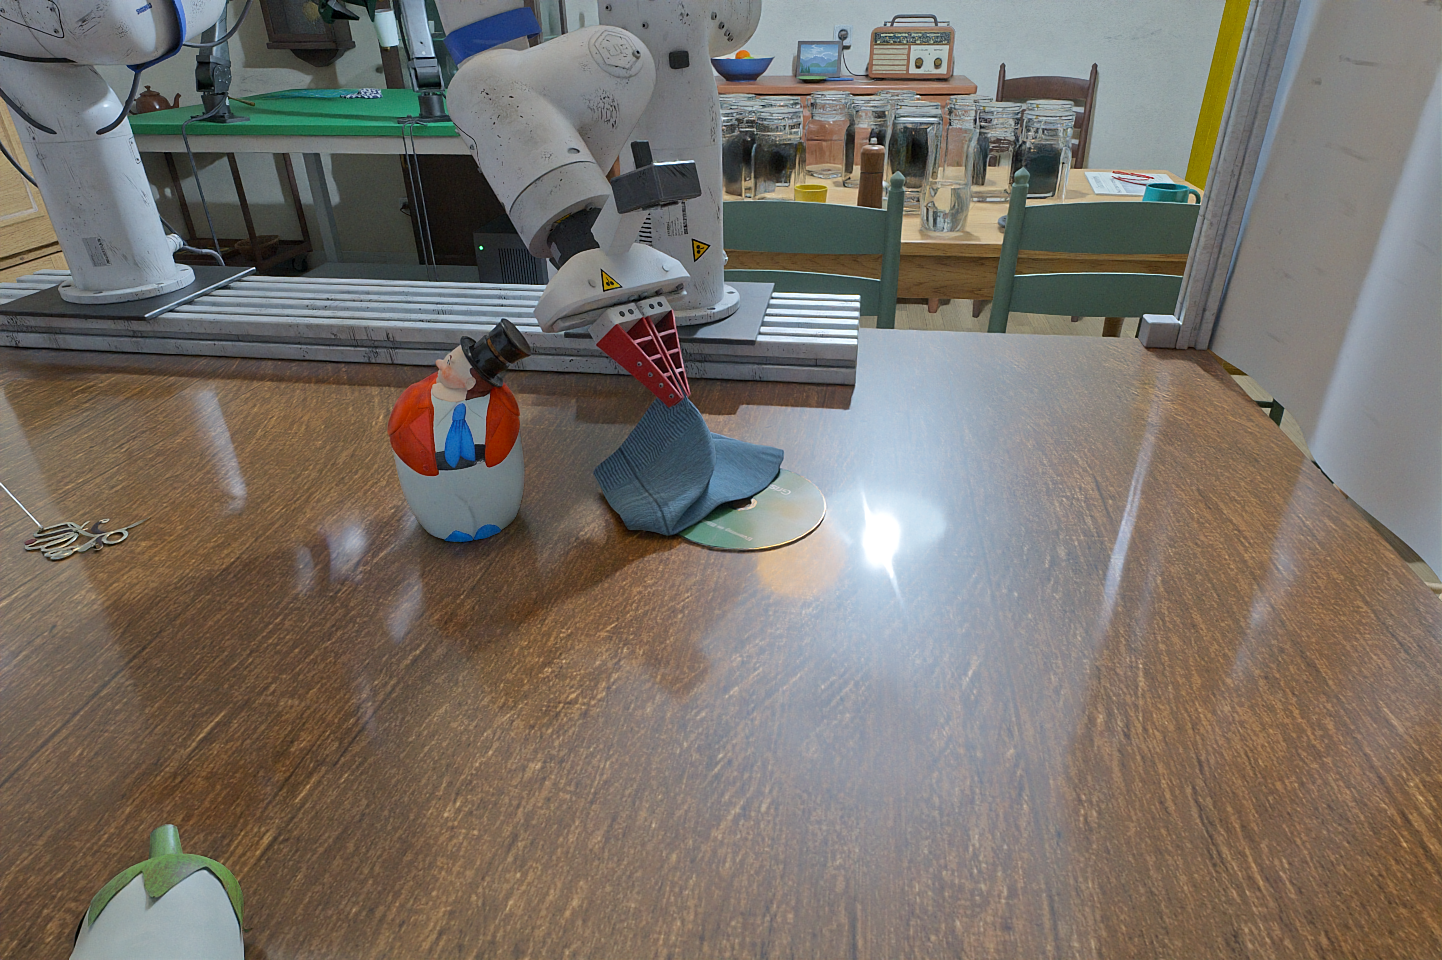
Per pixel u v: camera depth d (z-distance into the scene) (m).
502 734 0.429
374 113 2.552
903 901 0.347
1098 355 0.868
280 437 0.725
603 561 0.560
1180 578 0.536
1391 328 0.584
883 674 0.464
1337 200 0.688
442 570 0.553
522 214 0.608
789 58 3.644
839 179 2.275
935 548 0.569
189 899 0.300
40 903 0.351
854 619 0.505
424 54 2.294
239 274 0.995
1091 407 0.759
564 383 0.820
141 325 0.888
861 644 0.485
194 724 0.437
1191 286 0.849
